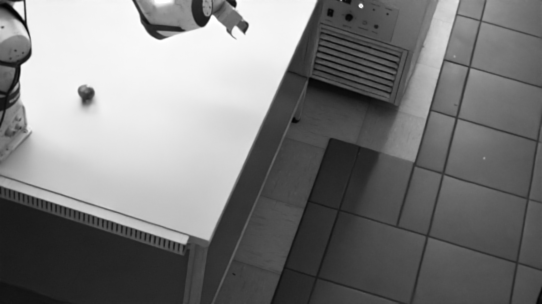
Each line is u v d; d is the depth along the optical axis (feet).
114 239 11.580
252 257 12.630
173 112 10.582
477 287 12.694
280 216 13.090
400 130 14.310
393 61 14.778
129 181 9.935
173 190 9.928
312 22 13.108
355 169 13.704
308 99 14.486
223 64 11.119
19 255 11.293
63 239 11.499
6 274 11.117
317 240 12.873
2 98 9.779
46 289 11.056
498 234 13.276
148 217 9.685
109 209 9.696
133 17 11.430
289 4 11.881
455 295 12.577
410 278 12.663
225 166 10.199
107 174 9.958
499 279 12.812
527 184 13.896
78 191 9.785
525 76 15.281
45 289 11.055
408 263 12.807
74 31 11.177
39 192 9.736
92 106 10.504
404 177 13.715
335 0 13.522
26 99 10.459
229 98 10.803
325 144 13.975
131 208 9.729
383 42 13.730
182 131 10.429
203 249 9.738
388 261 12.791
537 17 16.206
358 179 13.597
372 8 13.430
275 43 11.429
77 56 10.938
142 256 11.477
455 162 14.000
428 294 12.540
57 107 10.439
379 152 13.952
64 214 9.757
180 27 9.939
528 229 13.388
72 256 11.367
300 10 11.837
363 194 13.442
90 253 11.421
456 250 13.027
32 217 11.641
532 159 14.207
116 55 11.016
